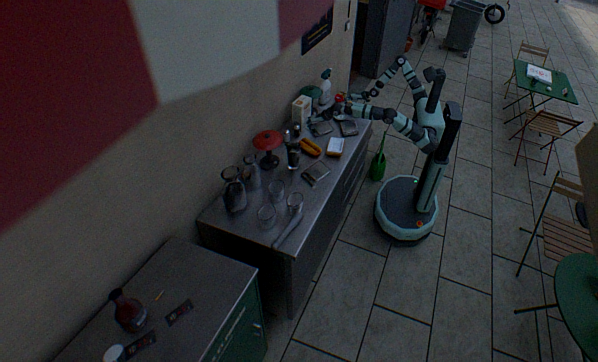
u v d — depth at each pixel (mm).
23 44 132
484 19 7161
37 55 138
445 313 2013
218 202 1437
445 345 1871
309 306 1891
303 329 1793
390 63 4405
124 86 181
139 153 981
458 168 3100
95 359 899
